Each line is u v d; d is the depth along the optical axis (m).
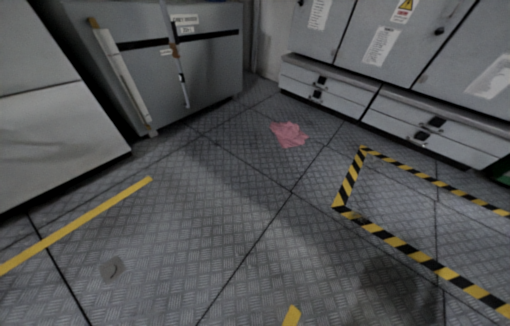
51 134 0.567
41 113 0.526
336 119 1.397
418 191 0.960
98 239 0.619
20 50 0.443
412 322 0.561
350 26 1.026
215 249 0.641
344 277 0.627
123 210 0.700
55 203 0.688
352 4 0.967
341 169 1.008
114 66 0.675
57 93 0.532
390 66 1.024
